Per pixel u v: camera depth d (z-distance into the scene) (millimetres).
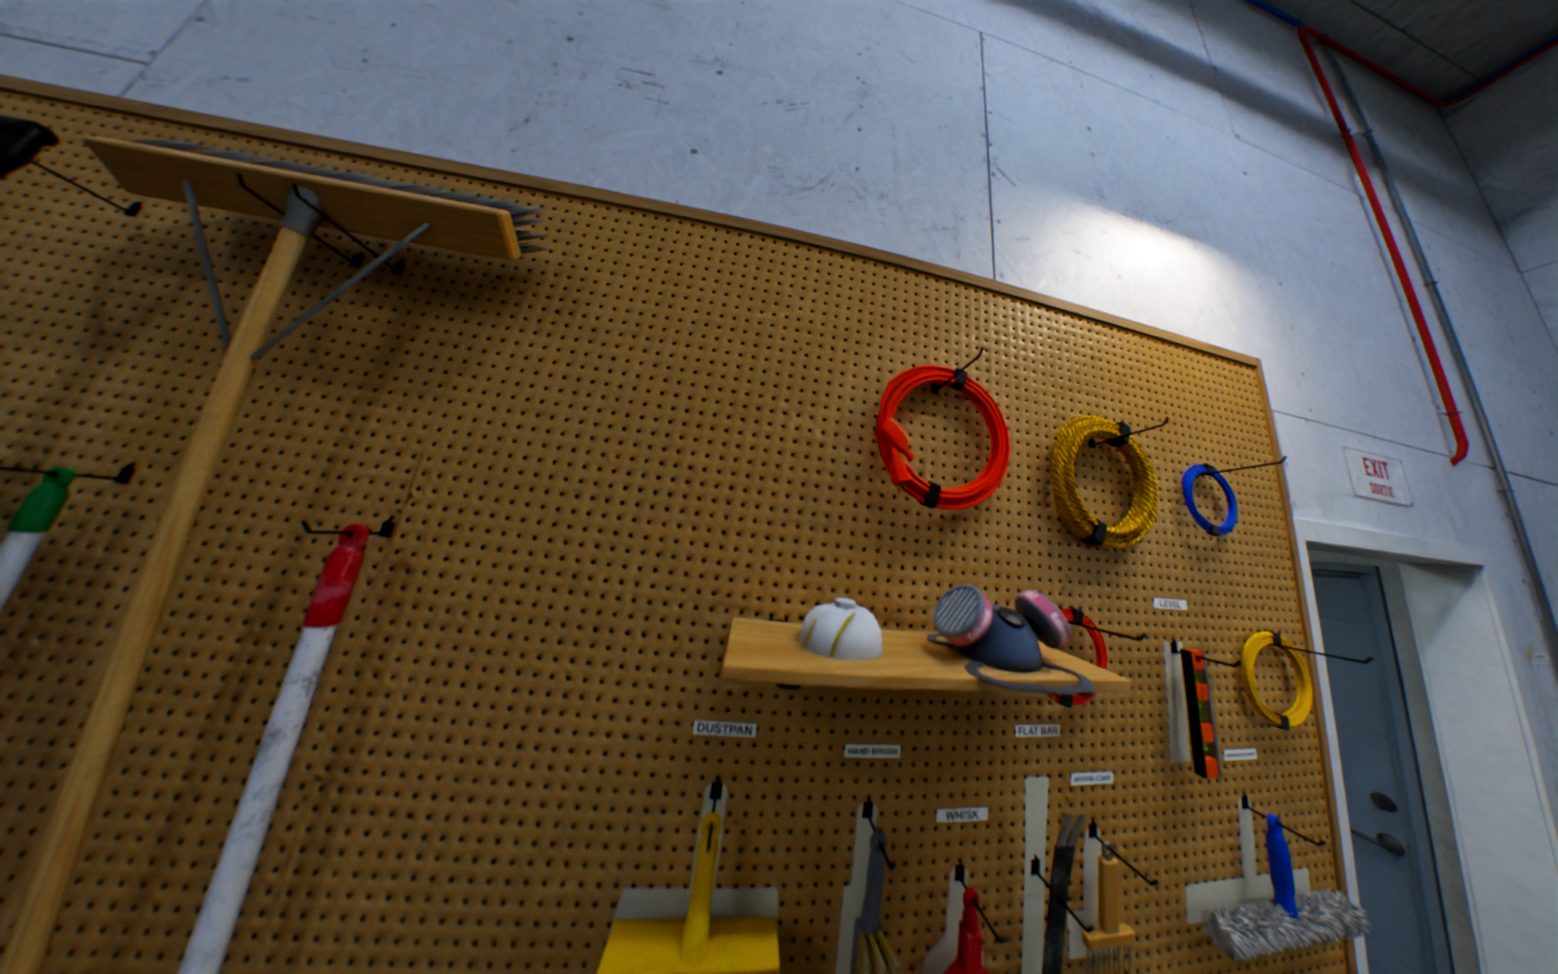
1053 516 689
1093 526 655
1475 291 1339
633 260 654
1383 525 903
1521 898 793
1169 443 784
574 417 577
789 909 478
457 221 491
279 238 445
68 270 487
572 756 476
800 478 619
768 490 606
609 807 470
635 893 452
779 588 575
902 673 394
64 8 594
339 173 507
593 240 649
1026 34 1106
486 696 474
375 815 422
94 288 489
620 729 494
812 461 629
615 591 533
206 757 403
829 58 907
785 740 527
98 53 588
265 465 483
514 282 607
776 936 423
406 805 431
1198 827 603
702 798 492
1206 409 831
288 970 374
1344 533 850
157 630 421
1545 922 759
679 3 863
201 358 496
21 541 375
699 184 747
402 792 433
